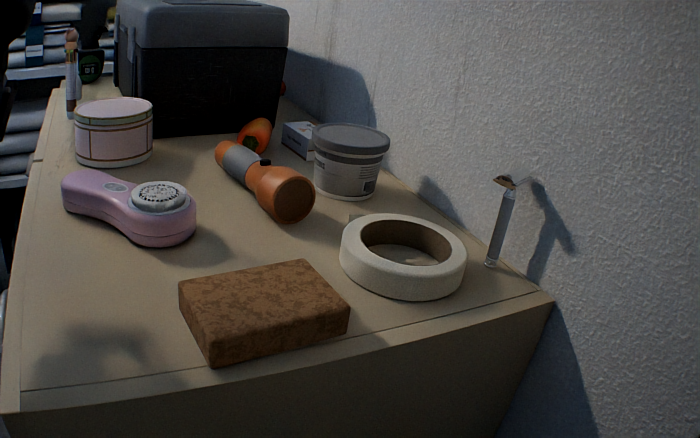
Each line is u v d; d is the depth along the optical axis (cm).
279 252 44.1
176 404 28.7
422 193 59.7
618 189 36.0
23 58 128.6
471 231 52.7
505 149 47.0
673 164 31.2
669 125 31.1
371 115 67.8
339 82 74.7
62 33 135.1
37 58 131.0
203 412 30.0
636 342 35.2
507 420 49.4
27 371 26.7
